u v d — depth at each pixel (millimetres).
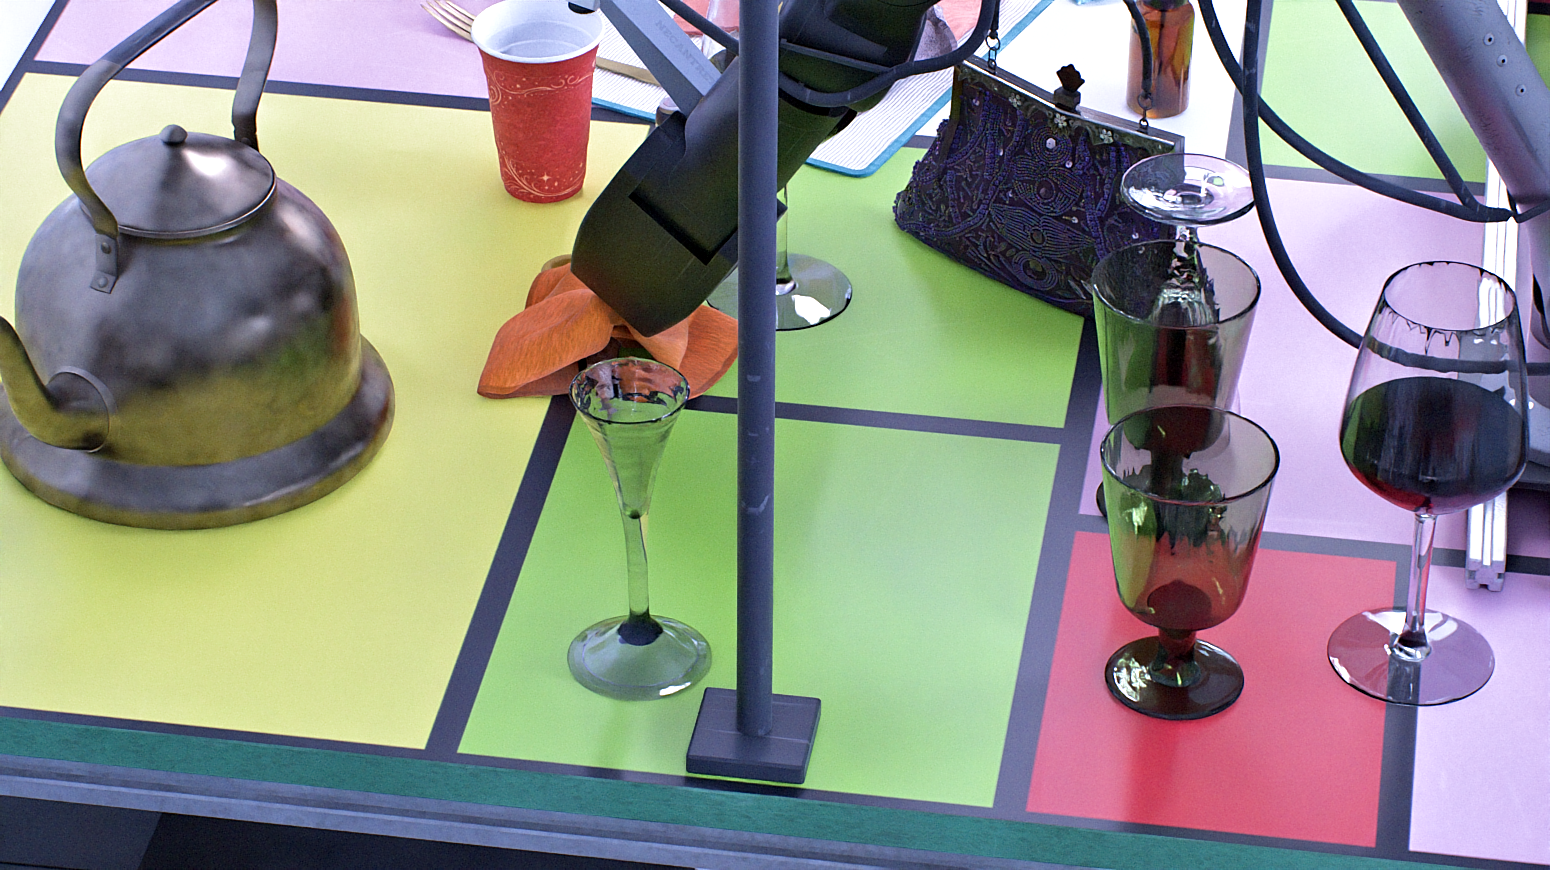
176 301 2408
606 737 2301
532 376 2561
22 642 2365
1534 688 2342
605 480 2494
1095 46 2910
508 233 2711
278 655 2357
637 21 2481
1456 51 2358
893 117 2827
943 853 2279
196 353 2410
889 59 2372
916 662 2357
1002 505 2477
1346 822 2249
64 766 2337
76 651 2358
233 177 2435
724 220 2467
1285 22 2939
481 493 2482
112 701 2323
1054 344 2614
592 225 2508
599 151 2794
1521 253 2702
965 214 2668
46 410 2383
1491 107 2375
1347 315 2643
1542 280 2425
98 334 2413
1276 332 2626
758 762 2266
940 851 2266
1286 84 2871
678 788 2269
